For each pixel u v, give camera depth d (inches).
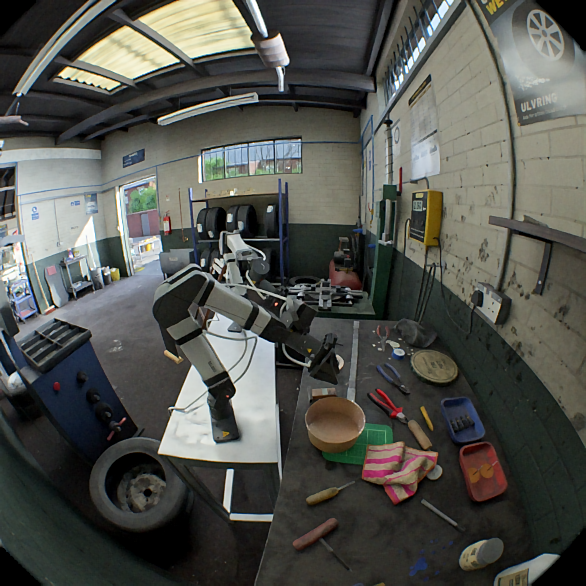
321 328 40.21
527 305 14.68
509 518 5.30
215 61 63.06
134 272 205.83
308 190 141.76
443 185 33.07
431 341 32.91
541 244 12.31
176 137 139.72
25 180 79.82
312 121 122.99
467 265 27.56
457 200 28.98
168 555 19.15
